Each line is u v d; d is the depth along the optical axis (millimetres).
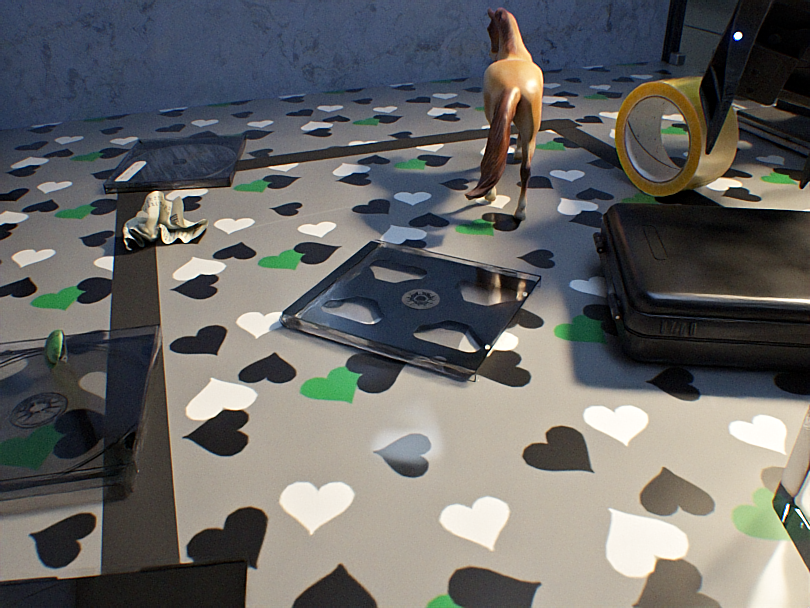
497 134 525
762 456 339
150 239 553
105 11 843
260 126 844
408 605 272
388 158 732
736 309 379
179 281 507
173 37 884
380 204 625
